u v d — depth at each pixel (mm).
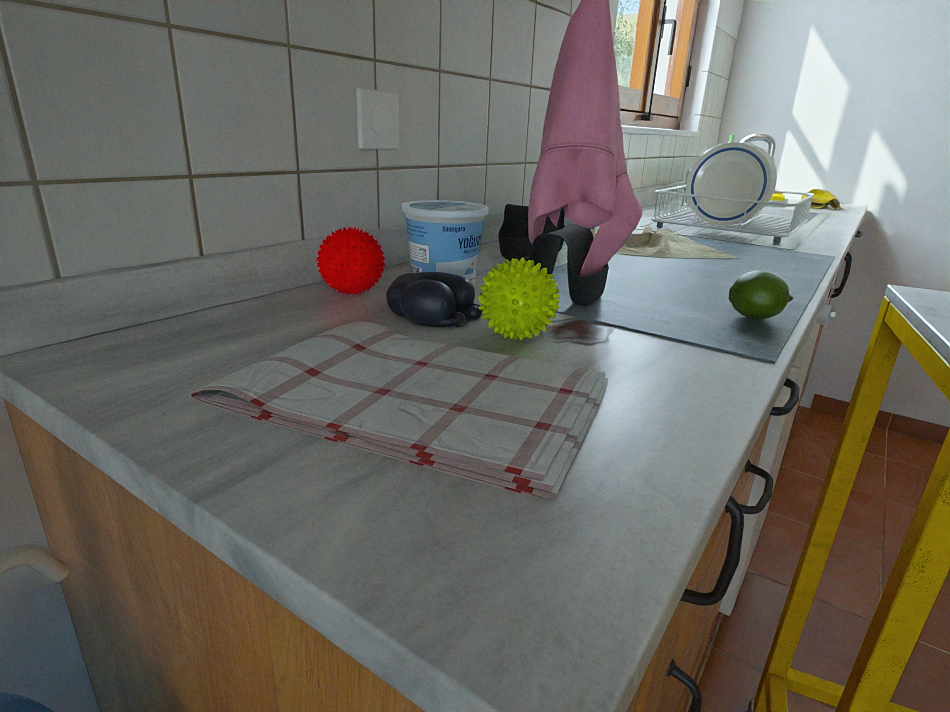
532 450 393
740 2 2231
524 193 1247
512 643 253
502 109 1102
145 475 363
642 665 260
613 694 232
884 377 808
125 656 560
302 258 771
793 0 2177
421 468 380
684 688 1034
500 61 1059
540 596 280
